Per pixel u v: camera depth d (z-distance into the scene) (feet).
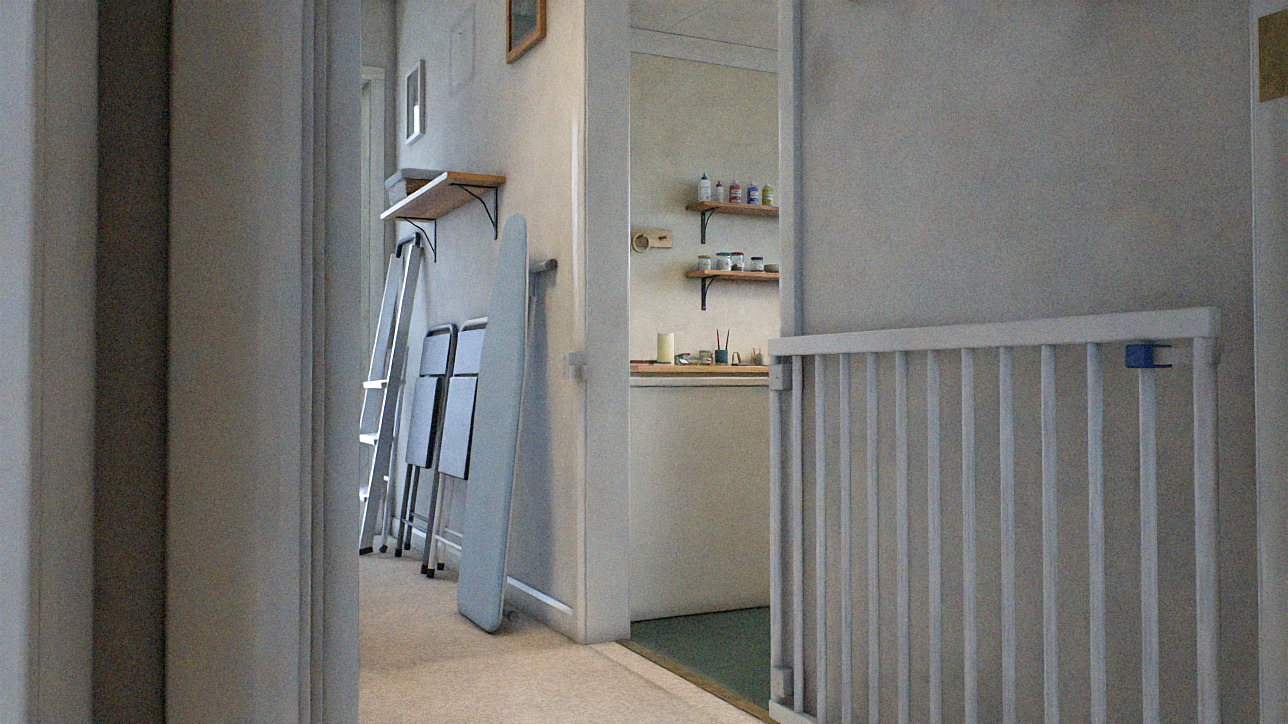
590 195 8.982
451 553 12.442
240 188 1.572
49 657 0.626
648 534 9.793
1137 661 4.056
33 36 0.512
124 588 1.543
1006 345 4.381
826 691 5.667
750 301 18.124
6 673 0.500
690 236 17.634
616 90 9.110
